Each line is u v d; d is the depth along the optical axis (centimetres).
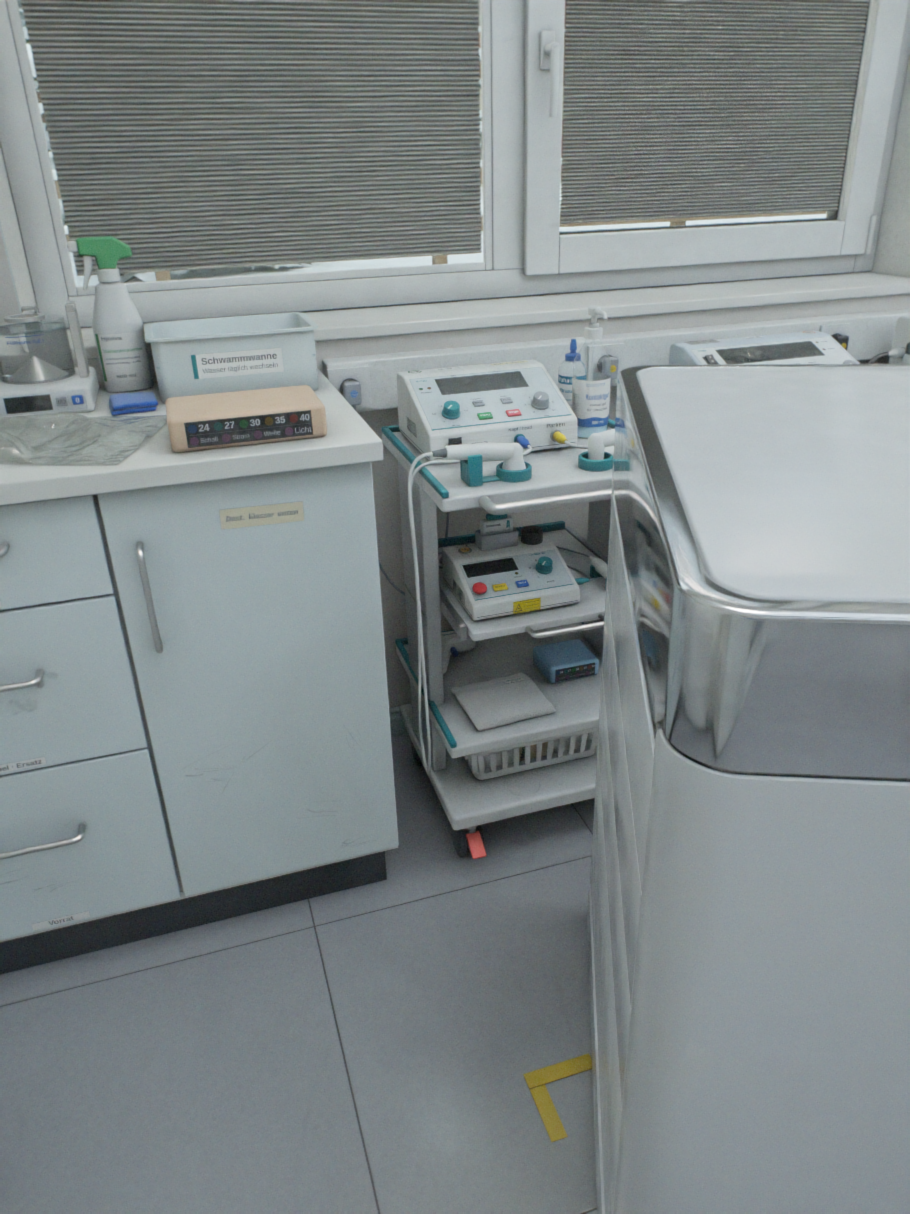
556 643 186.4
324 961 155.5
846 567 60.0
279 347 150.3
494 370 167.1
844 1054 70.8
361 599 139.8
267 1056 139.1
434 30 176.2
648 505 76.4
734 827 61.9
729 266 215.6
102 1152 126.2
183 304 181.9
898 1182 77.2
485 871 174.2
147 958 157.1
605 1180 106.2
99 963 156.4
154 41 163.0
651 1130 79.3
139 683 134.3
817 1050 70.9
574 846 179.9
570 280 204.8
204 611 132.6
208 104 169.9
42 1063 139.0
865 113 207.5
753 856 62.9
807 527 66.6
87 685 131.8
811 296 200.3
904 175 214.1
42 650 127.5
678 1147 78.3
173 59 165.2
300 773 150.1
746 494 73.4
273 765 147.8
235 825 150.5
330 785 153.1
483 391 162.0
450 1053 138.8
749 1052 71.8
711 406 99.5
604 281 207.5
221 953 157.7
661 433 90.4
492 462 155.5
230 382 150.3
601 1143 113.9
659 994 72.3
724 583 58.3
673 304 190.7
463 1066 136.7
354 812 157.1
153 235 175.9
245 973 153.6
